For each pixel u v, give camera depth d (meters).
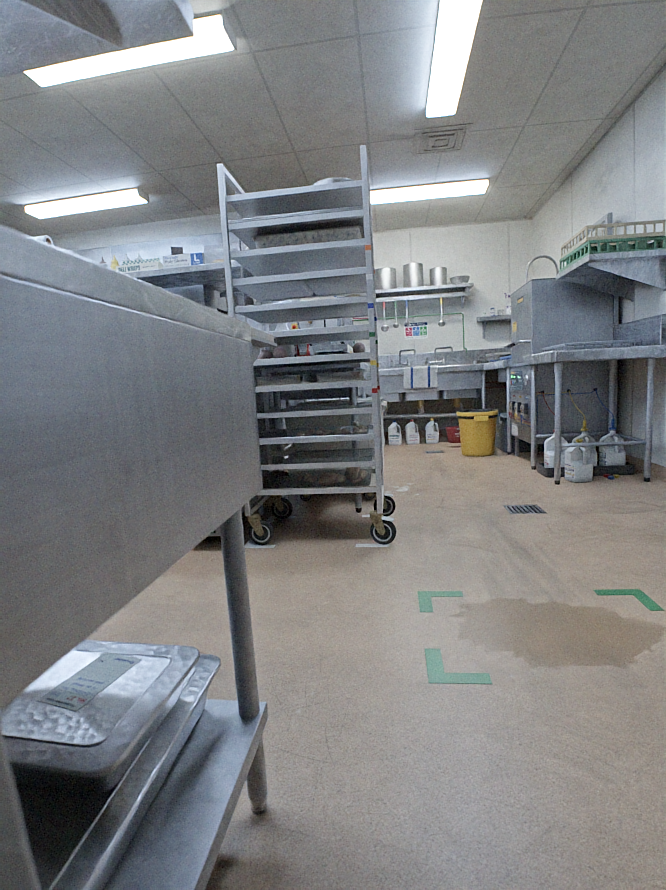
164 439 0.463
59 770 0.515
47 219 4.798
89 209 4.454
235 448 0.672
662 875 0.670
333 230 2.138
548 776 0.874
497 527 2.377
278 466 2.249
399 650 1.340
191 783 0.668
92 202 4.299
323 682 1.214
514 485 3.255
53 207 4.346
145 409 0.428
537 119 3.433
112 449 0.375
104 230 5.203
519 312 3.995
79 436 0.335
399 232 5.901
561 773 0.878
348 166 4.088
